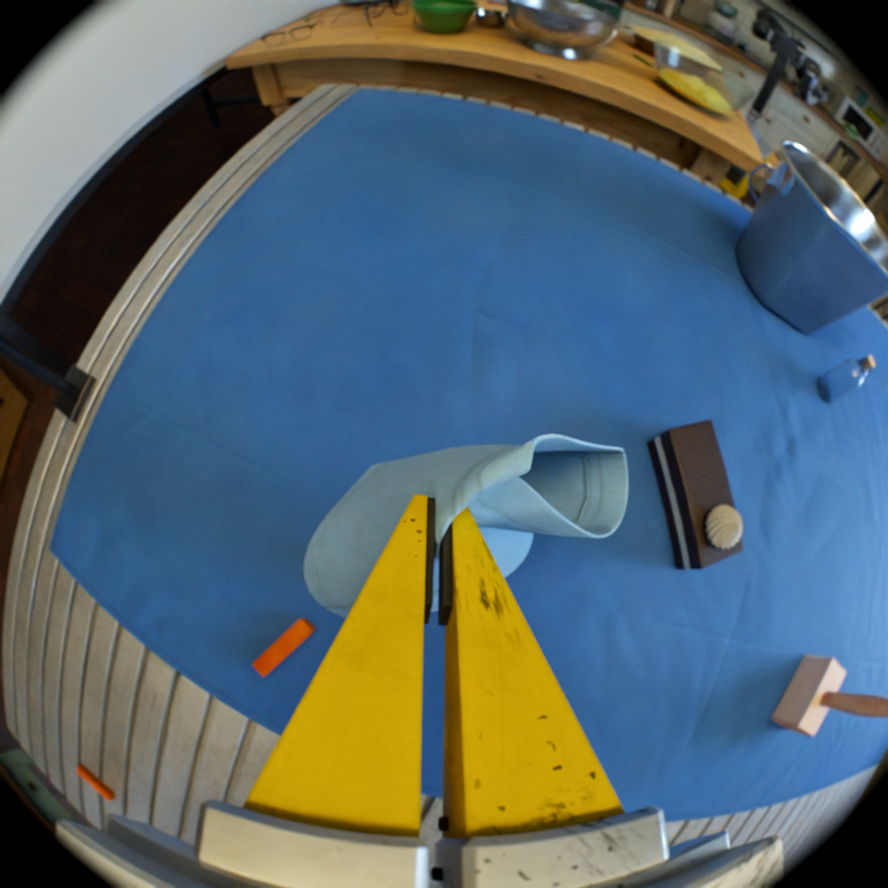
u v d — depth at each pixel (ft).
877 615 0.886
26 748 0.626
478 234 1.339
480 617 0.229
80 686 0.834
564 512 0.558
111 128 1.696
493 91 2.125
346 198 1.401
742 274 1.348
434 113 1.616
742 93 3.835
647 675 0.920
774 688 0.863
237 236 1.354
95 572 0.969
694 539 0.912
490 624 0.225
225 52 2.177
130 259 4.920
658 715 0.877
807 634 0.912
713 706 0.870
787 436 1.132
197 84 2.234
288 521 1.046
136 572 0.981
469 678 0.190
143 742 0.799
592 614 0.979
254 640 0.946
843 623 0.903
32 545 0.973
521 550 0.761
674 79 1.634
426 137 1.538
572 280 1.285
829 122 2.861
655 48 1.877
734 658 0.915
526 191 1.421
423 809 0.832
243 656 0.930
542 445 0.354
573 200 1.415
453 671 0.212
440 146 1.513
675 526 1.003
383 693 0.176
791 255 0.993
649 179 1.502
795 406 1.168
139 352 1.204
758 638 0.928
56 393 4.219
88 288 4.797
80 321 4.592
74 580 0.958
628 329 1.233
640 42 1.936
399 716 0.165
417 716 0.166
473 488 0.287
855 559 0.979
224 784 0.787
